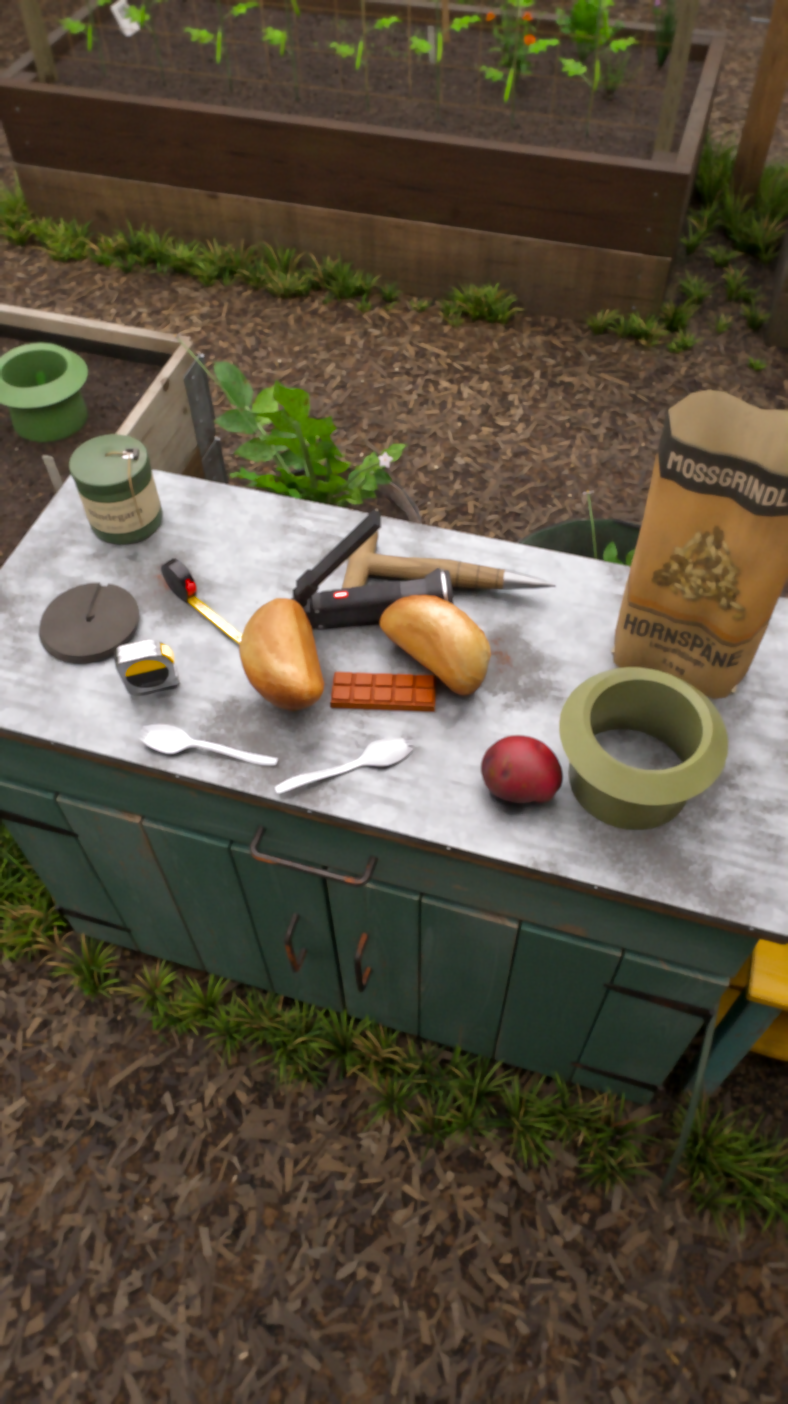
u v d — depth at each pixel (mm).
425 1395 1405
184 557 1344
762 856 1067
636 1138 1596
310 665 1139
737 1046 1394
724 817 1095
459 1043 1599
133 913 1581
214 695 1206
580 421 2651
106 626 1258
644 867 1061
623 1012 1306
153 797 1223
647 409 2678
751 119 2975
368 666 1228
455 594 1296
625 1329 1447
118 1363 1431
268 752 1156
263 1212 1542
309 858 1226
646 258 2715
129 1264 1506
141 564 1337
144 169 2956
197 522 1383
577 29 2896
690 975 1165
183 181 2949
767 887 1045
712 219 3182
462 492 2494
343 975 1514
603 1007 1314
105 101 2828
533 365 2797
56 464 1771
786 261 2761
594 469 2539
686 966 1171
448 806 1109
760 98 2926
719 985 1161
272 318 2953
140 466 1292
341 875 1154
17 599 1304
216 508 1399
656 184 2560
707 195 3236
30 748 1219
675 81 2499
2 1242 1523
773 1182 1506
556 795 1115
